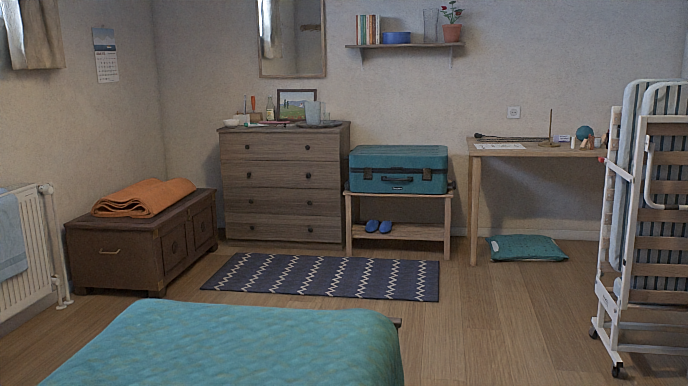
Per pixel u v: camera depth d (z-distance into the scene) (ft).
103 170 11.990
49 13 9.599
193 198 12.077
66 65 10.742
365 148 12.689
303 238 12.927
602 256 8.444
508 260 12.113
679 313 9.575
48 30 9.641
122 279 10.540
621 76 12.356
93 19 11.541
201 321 6.224
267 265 12.103
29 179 9.836
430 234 12.525
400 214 13.961
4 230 8.602
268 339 5.834
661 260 7.321
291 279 11.322
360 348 5.535
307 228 12.852
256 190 12.847
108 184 12.182
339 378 5.018
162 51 14.026
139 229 10.182
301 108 13.635
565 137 12.031
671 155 6.947
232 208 13.056
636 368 7.968
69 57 10.824
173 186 11.817
